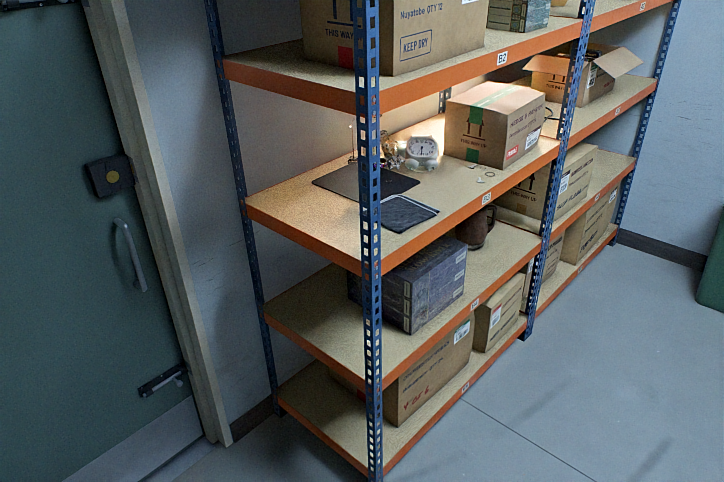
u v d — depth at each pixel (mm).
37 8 1172
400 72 1214
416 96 1208
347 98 1128
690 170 2762
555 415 2122
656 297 2743
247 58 1394
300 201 1620
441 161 1852
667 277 2887
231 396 1953
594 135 3031
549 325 2579
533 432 2056
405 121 2157
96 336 1563
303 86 1210
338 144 1908
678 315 2619
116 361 1645
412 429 1926
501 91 1867
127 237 1462
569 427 2071
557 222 2319
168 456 1954
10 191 1259
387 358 1638
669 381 2258
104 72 1305
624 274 2920
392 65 1188
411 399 1926
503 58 1438
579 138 2097
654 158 2860
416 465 1945
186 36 1347
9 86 1184
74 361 1538
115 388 1677
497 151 1756
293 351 2137
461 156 1856
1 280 1313
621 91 2498
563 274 2715
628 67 2285
